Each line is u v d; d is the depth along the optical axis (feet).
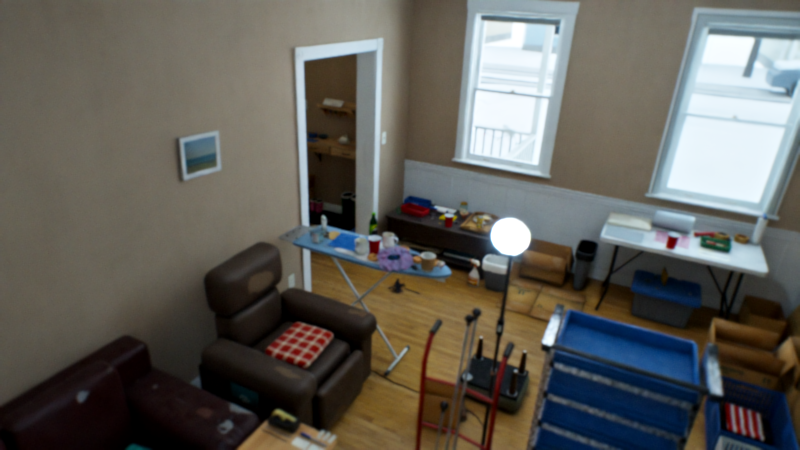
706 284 15.813
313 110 20.193
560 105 15.880
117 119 8.569
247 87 11.063
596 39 14.838
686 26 13.758
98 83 8.146
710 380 6.907
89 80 8.009
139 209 9.341
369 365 11.909
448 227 16.932
